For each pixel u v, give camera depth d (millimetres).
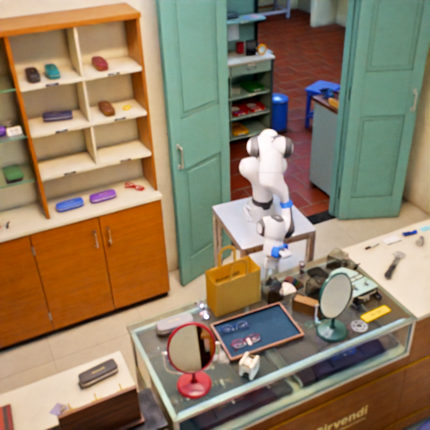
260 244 3041
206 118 3574
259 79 5906
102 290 3639
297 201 4987
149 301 3941
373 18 3834
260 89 5709
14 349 3601
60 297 3519
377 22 3844
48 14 2922
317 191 5121
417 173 4742
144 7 3176
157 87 3443
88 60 3170
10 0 2861
